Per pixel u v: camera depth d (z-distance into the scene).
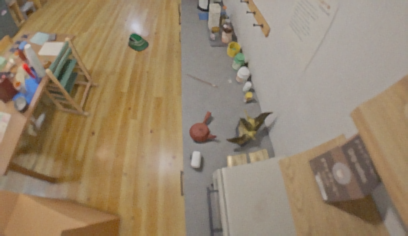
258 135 0.718
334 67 0.395
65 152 1.056
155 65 2.203
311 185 0.197
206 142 0.708
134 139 1.337
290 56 0.644
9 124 0.661
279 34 0.747
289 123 0.570
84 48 2.377
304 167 0.243
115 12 3.266
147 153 1.225
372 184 0.095
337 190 0.138
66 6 3.411
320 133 0.381
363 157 0.146
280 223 0.224
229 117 0.828
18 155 0.815
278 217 0.245
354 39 0.333
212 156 0.640
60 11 3.228
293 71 0.611
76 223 0.327
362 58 0.297
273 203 0.297
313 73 0.488
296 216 0.143
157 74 2.076
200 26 1.551
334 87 0.379
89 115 1.482
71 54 1.534
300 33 0.584
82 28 2.790
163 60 2.285
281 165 0.269
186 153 0.657
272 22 0.819
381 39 0.246
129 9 3.371
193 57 1.233
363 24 0.306
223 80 1.055
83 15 3.139
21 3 2.998
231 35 1.327
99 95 1.731
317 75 0.466
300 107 0.524
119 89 1.839
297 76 0.579
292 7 0.644
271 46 0.819
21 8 2.818
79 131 1.304
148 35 2.723
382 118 0.108
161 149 1.273
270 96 0.777
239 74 1.017
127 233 0.525
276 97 0.717
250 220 0.257
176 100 1.765
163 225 0.630
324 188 0.169
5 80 0.825
